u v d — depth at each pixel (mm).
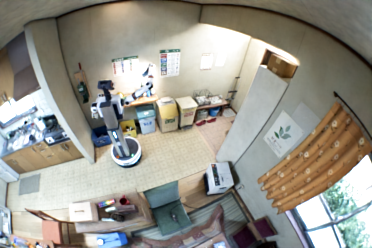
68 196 1482
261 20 837
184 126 2905
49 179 1538
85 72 1506
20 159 1098
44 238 604
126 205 953
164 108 2422
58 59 1017
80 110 1817
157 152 2382
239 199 1901
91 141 2119
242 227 1552
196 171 2209
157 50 1816
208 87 2864
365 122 276
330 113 512
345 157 417
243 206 1815
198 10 1507
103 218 927
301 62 689
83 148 1679
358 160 321
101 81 1197
